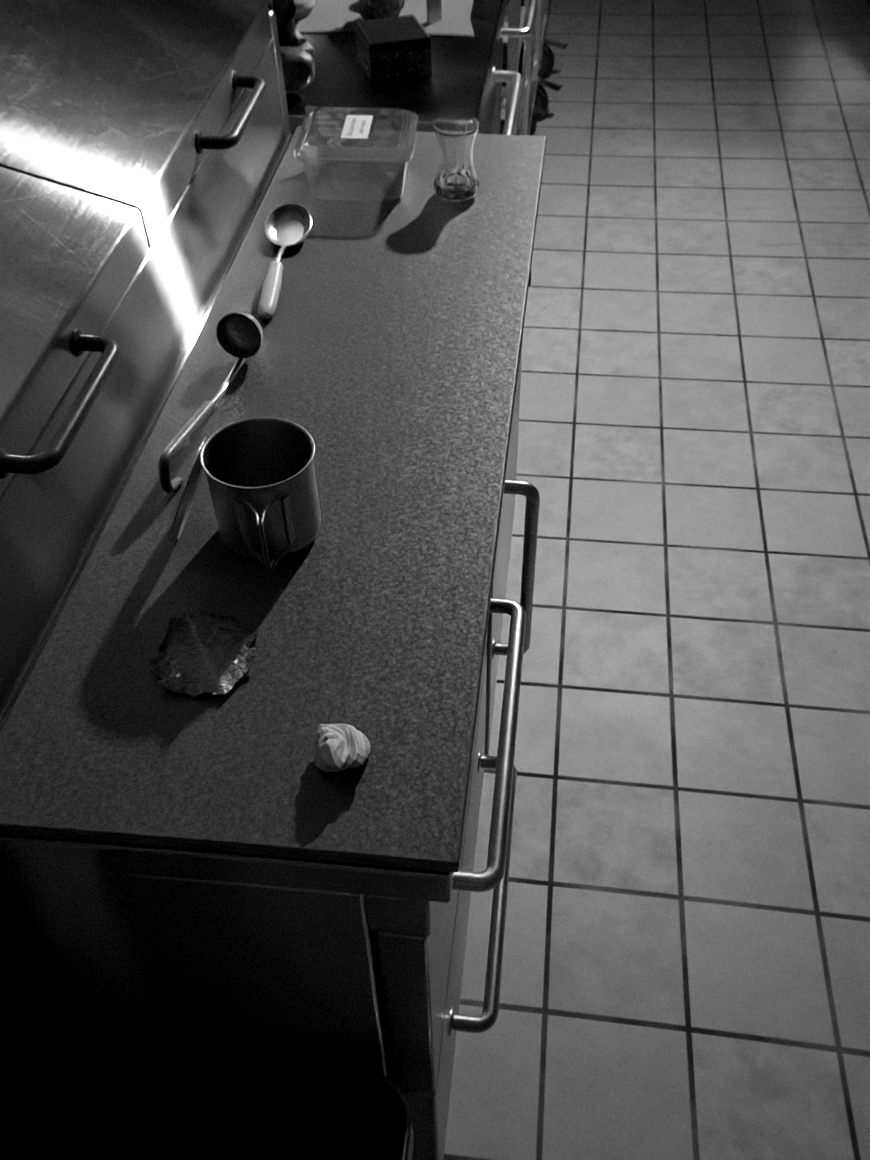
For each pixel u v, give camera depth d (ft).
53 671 2.938
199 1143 3.621
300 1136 3.489
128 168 3.712
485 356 3.965
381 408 3.751
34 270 3.223
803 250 10.343
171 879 2.689
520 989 5.378
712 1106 5.014
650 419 8.578
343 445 3.610
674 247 10.436
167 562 3.227
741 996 5.354
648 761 6.305
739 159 11.667
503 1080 5.089
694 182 11.338
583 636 6.985
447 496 3.424
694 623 7.055
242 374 3.900
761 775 6.235
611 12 14.647
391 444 3.611
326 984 3.030
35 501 2.986
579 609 7.155
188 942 2.931
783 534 7.634
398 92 5.598
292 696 2.866
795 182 11.277
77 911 2.863
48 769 2.717
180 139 3.925
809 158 11.635
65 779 2.696
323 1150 3.550
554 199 11.148
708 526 7.702
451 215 4.707
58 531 3.135
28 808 2.640
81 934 2.960
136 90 4.067
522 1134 4.933
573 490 7.993
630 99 12.778
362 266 4.419
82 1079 3.347
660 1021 5.270
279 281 4.234
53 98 3.879
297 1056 3.429
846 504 7.844
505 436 3.634
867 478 8.040
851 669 6.776
